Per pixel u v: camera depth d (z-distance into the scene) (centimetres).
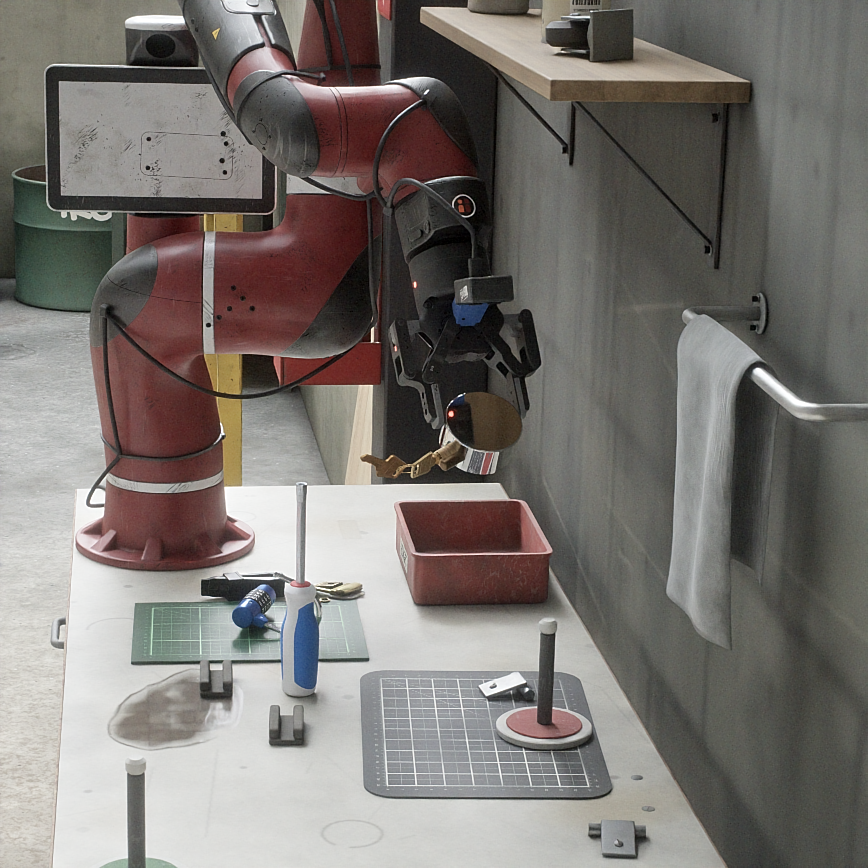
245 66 206.6
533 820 185.6
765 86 175.7
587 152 243.3
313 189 235.8
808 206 165.0
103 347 239.2
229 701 209.5
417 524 255.2
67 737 200.2
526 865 177.3
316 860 177.2
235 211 243.9
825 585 162.0
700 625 165.9
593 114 240.0
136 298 235.4
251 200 243.7
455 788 191.0
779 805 174.1
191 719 204.9
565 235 255.9
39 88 789.2
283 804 187.4
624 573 227.5
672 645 207.7
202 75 239.8
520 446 286.7
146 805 186.5
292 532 261.6
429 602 237.0
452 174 203.8
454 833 182.8
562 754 198.8
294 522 265.5
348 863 176.9
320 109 202.0
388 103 204.2
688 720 202.1
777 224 172.8
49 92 239.4
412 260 203.7
